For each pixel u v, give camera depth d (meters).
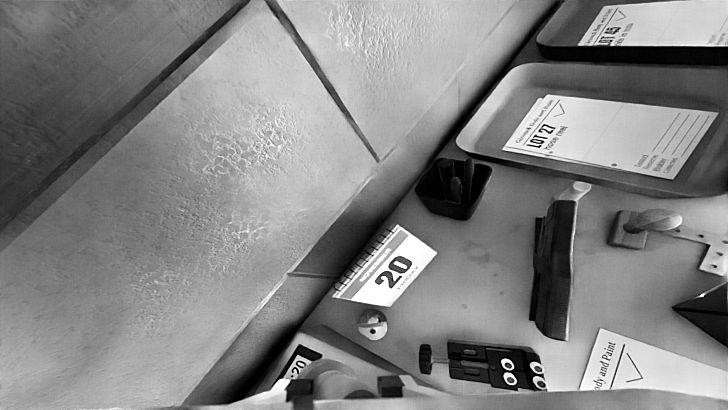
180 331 0.224
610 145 0.361
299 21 0.161
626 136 0.360
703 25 0.395
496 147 0.423
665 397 0.067
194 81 0.136
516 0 0.386
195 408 0.065
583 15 0.483
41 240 0.124
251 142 0.180
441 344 0.332
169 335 0.217
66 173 0.121
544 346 0.297
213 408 0.065
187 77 0.133
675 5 0.426
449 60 0.326
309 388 0.098
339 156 0.262
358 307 0.388
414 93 0.305
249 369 0.363
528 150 0.398
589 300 0.302
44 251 0.127
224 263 0.221
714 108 0.342
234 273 0.237
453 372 0.300
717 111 0.340
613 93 0.397
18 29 0.090
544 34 0.461
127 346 0.192
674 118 0.349
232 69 0.146
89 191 0.128
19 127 0.102
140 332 0.194
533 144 0.400
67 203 0.124
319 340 0.326
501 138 0.427
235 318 0.275
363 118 0.259
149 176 0.144
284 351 0.325
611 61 0.420
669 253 0.297
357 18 0.192
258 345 0.346
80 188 0.124
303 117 0.202
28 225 0.118
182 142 0.147
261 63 0.157
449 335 0.333
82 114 0.113
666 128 0.347
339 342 0.342
